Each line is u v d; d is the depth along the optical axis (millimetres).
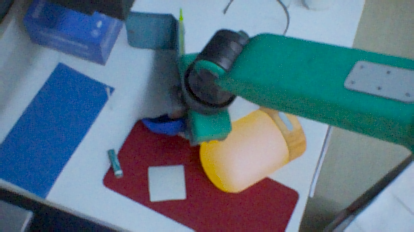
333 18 948
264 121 768
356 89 487
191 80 640
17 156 813
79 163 820
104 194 805
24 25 892
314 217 1739
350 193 1777
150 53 898
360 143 1846
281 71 536
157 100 867
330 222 1737
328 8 949
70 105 849
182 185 813
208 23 927
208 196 811
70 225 1016
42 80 867
